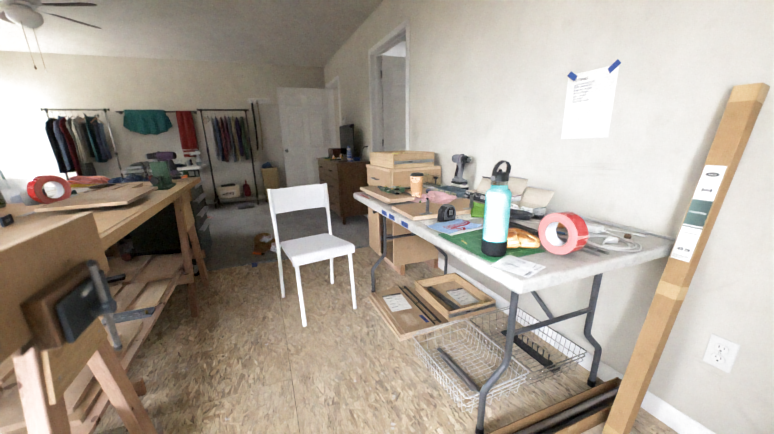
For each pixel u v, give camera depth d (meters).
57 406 0.703
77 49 4.295
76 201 1.219
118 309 1.490
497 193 0.880
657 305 1.013
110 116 4.848
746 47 0.881
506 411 1.255
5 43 3.963
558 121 1.454
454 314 1.862
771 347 0.909
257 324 1.903
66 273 0.623
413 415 1.250
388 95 3.671
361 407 1.294
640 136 1.151
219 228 4.050
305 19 3.468
